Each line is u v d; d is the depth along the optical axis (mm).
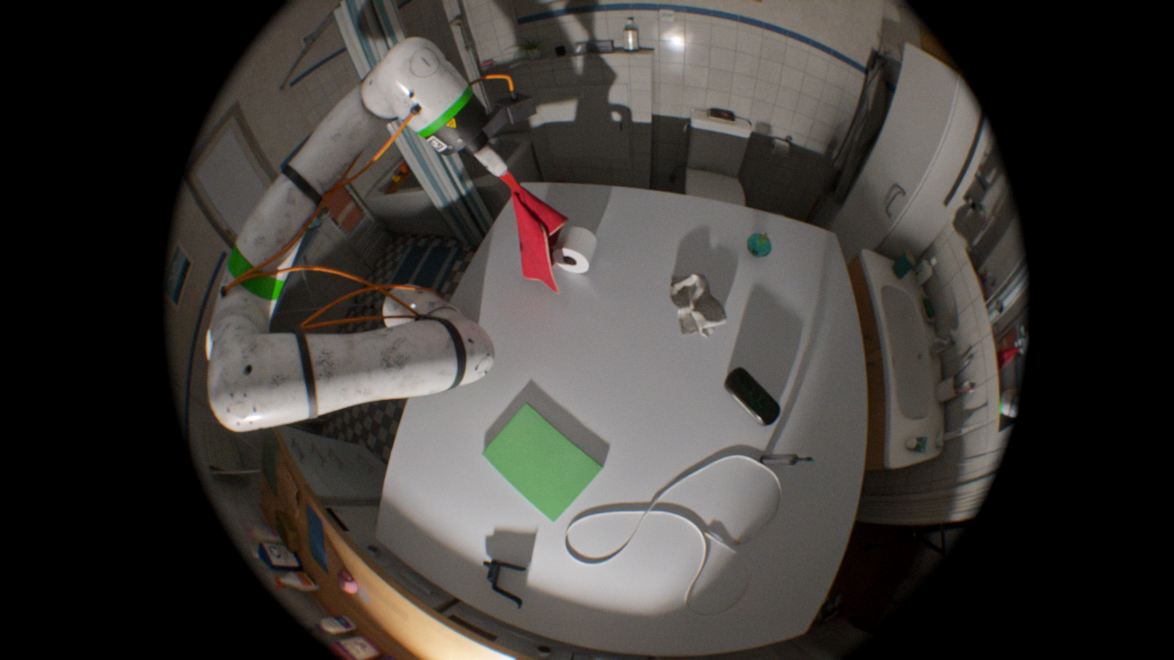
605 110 1366
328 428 1335
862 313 653
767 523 387
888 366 463
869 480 600
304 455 568
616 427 553
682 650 223
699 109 1352
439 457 539
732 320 643
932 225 417
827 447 441
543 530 448
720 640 220
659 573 372
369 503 673
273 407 114
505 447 540
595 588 365
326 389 188
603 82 1200
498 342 682
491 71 1352
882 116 594
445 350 370
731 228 793
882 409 448
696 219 823
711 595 316
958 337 297
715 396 559
